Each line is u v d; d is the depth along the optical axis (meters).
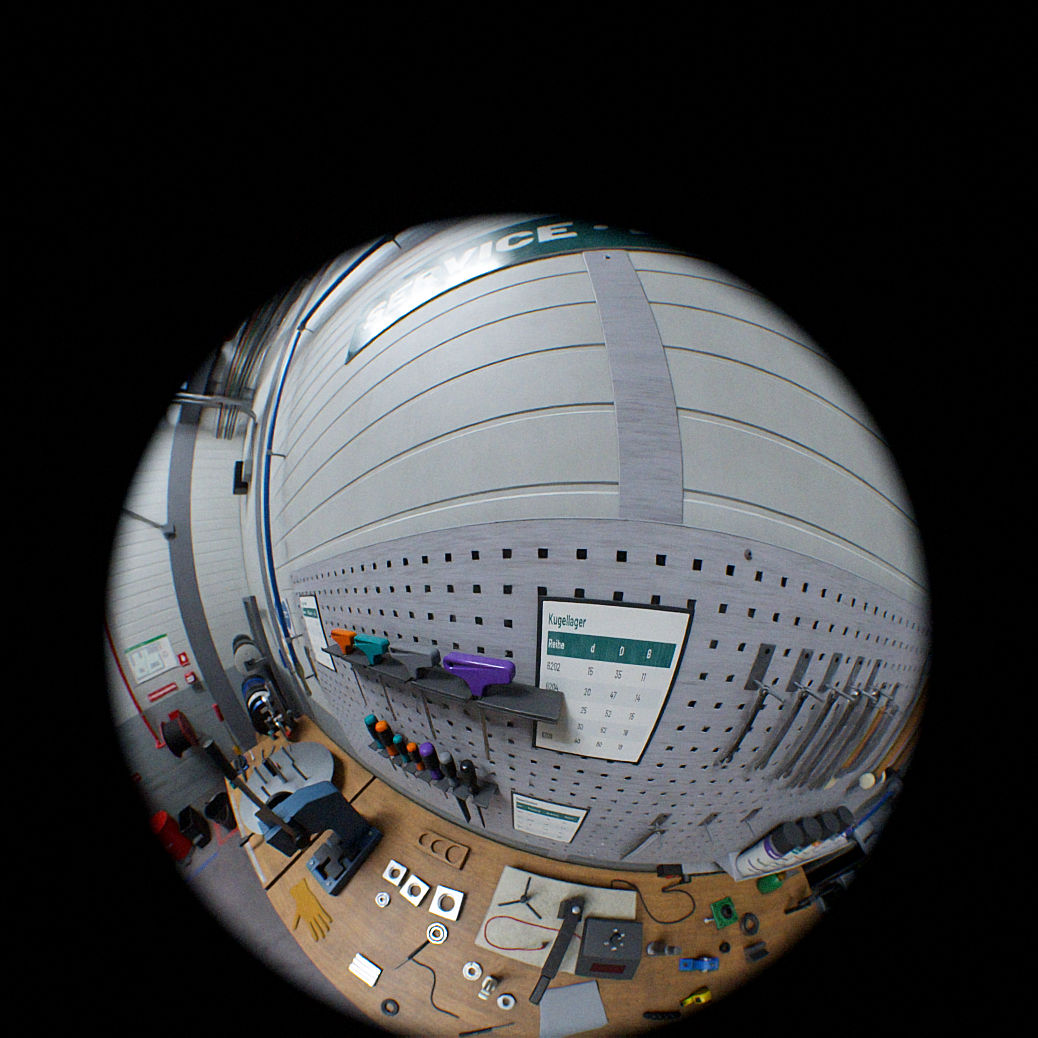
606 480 0.171
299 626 0.562
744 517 0.129
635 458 0.151
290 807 0.281
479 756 0.327
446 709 0.311
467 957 0.183
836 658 0.086
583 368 0.126
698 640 0.161
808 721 0.118
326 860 0.324
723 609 0.167
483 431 0.188
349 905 0.236
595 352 0.112
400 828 0.565
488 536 0.199
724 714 0.169
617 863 0.413
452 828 0.604
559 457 0.177
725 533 0.124
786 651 0.142
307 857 0.319
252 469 0.519
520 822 0.378
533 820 0.357
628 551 0.162
